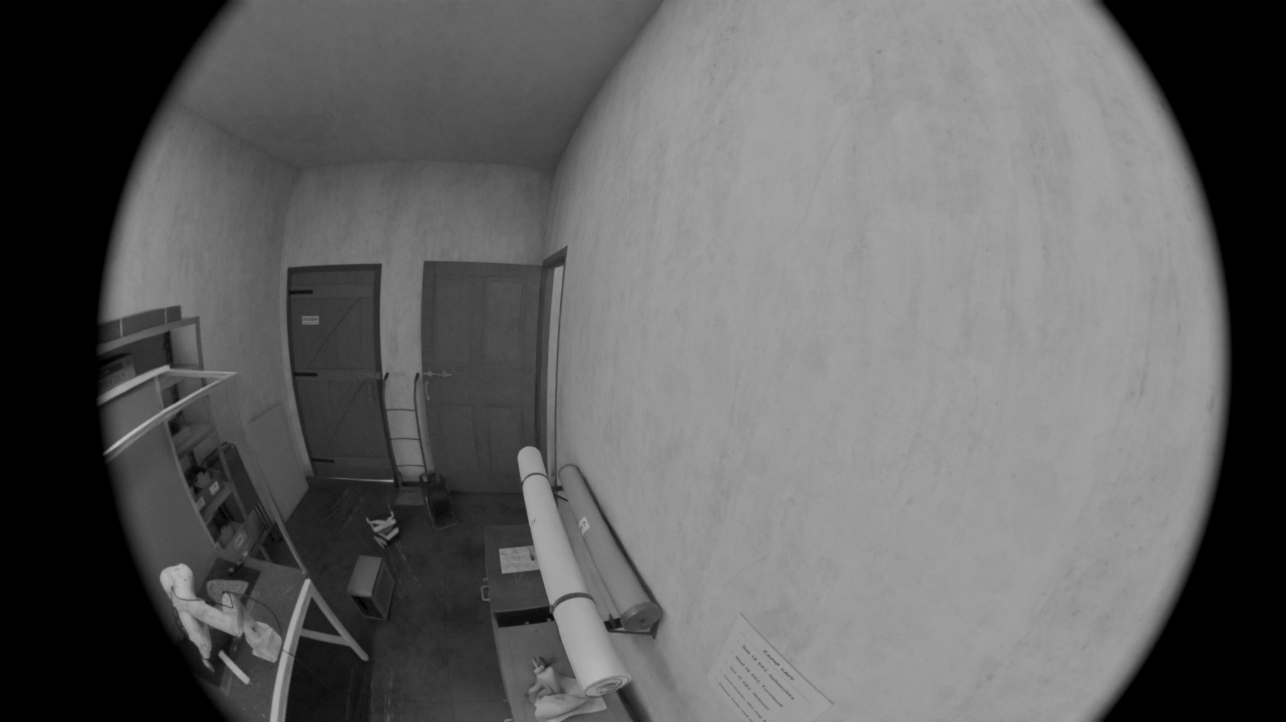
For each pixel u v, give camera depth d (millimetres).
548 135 1788
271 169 876
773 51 314
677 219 569
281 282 1419
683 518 541
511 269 2319
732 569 414
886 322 243
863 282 263
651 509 655
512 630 855
